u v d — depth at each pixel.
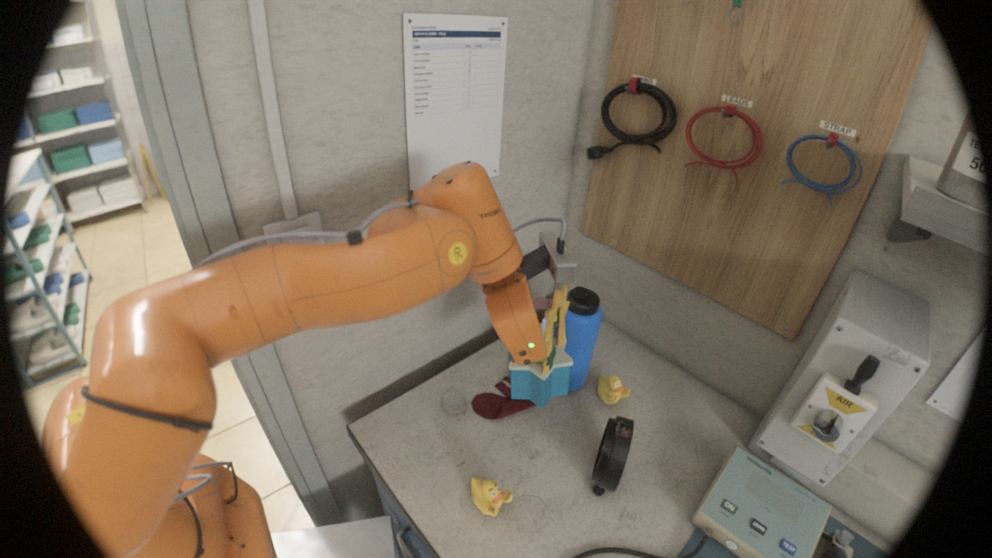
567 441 0.757
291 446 0.742
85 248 2.776
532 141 0.863
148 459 0.221
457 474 0.688
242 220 0.528
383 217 0.418
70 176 2.779
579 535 0.603
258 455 1.558
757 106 0.629
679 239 0.824
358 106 0.575
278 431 0.705
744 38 0.606
